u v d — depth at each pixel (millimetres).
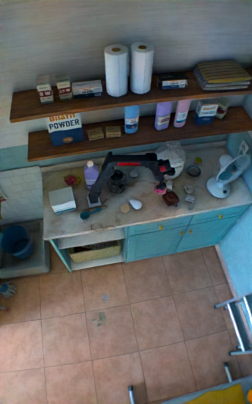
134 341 2051
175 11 1102
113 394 1833
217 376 1874
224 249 2304
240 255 2027
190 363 1942
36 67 1225
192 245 2307
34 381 1884
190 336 2057
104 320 2149
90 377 1904
